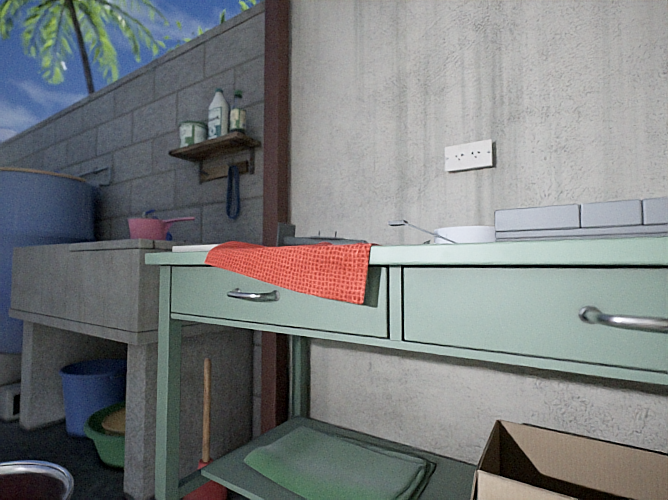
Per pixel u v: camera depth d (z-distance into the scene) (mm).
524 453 838
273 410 1333
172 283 870
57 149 2708
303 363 1318
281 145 1395
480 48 1071
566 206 454
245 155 1600
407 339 543
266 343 1365
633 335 401
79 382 1538
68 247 1351
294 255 626
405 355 1158
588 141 917
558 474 800
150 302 1108
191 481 922
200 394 1292
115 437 1262
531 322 455
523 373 975
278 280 641
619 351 407
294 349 1322
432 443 1100
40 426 1639
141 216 2042
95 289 1218
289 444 1036
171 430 867
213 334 1347
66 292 1345
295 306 662
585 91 925
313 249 608
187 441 1242
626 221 421
